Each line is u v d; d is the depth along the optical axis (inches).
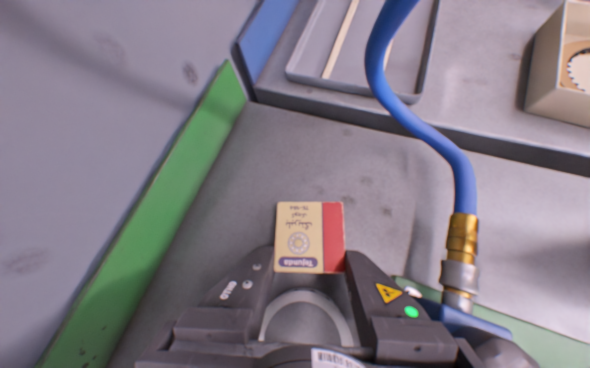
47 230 5.06
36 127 4.40
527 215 7.54
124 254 6.53
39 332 5.50
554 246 7.12
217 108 8.74
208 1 7.57
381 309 4.55
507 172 8.16
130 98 6.00
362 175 8.69
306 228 7.14
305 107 11.19
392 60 10.63
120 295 6.82
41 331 5.54
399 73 10.28
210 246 8.22
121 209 6.68
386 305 4.65
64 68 4.55
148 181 7.32
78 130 5.08
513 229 7.42
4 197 4.26
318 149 9.32
